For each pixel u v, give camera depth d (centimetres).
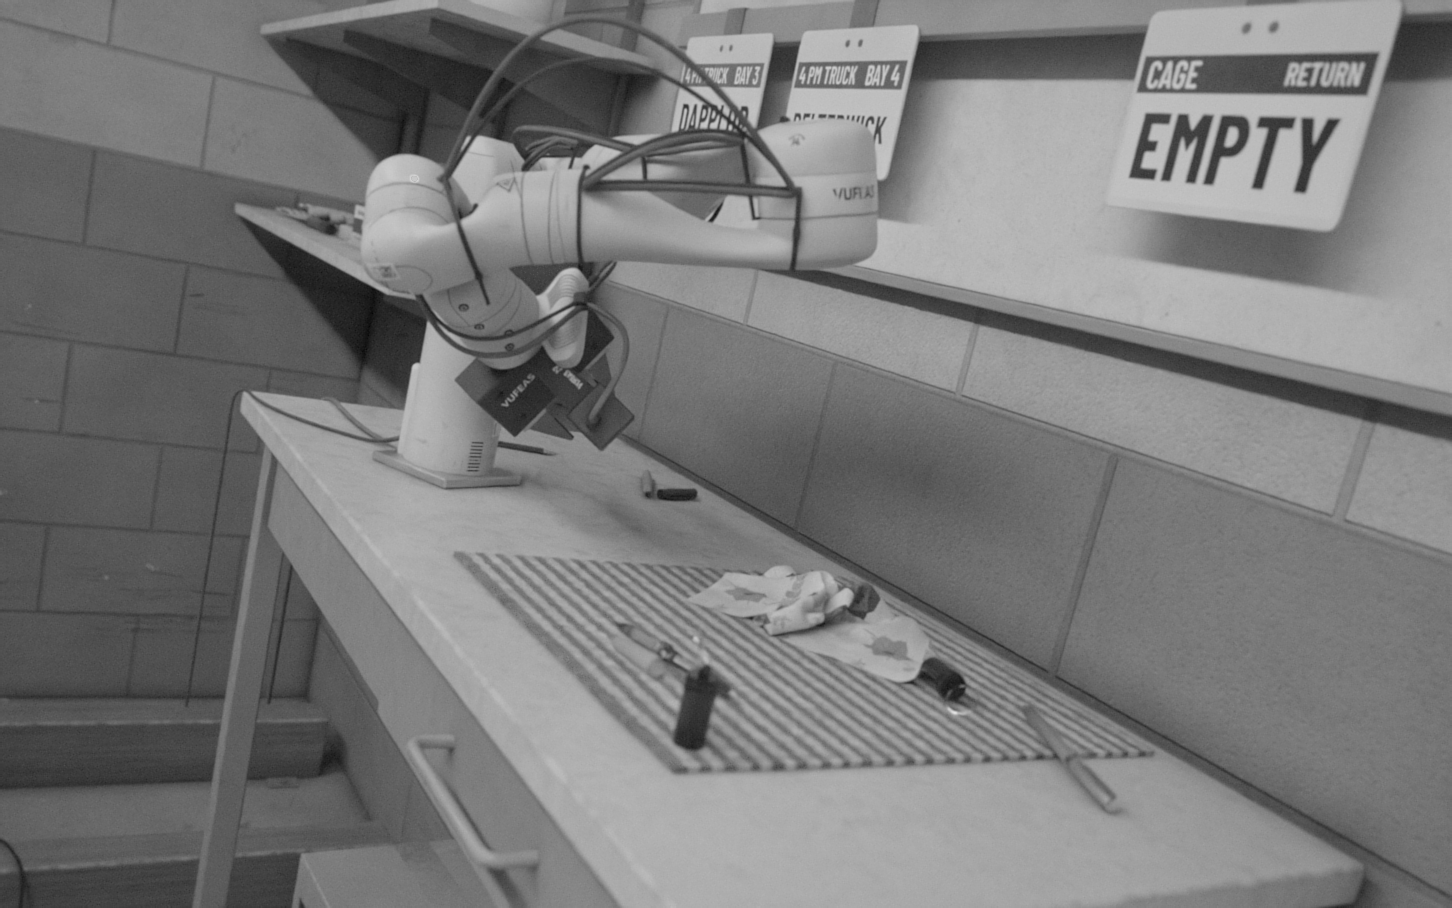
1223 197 86.2
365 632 110.7
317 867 149.6
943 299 120.3
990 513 112.3
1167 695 94.6
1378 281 81.4
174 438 272.2
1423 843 77.7
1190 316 93.6
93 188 251.4
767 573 112.0
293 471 122.2
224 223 265.4
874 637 101.0
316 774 266.0
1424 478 79.7
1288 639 86.6
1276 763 86.5
